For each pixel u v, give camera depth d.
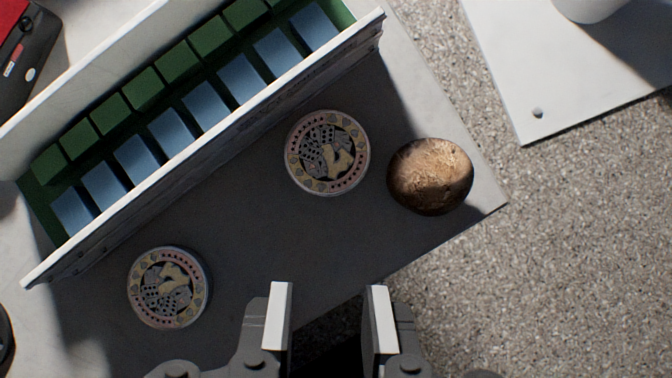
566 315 1.050
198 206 0.345
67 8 0.351
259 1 0.318
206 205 0.345
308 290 0.343
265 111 0.297
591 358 1.046
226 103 0.319
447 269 1.056
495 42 1.055
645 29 1.050
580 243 1.053
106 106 0.318
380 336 0.154
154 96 0.319
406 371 0.138
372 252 0.343
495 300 1.053
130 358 0.343
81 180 0.307
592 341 1.047
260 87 0.306
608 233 1.053
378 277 0.342
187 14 0.306
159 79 0.318
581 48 1.051
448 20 1.070
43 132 0.309
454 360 1.051
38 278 0.278
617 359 1.045
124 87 0.318
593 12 0.986
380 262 0.342
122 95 0.322
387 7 0.347
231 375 0.135
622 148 1.057
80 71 0.279
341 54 0.294
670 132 1.056
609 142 1.058
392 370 0.140
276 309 0.164
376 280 0.343
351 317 1.057
